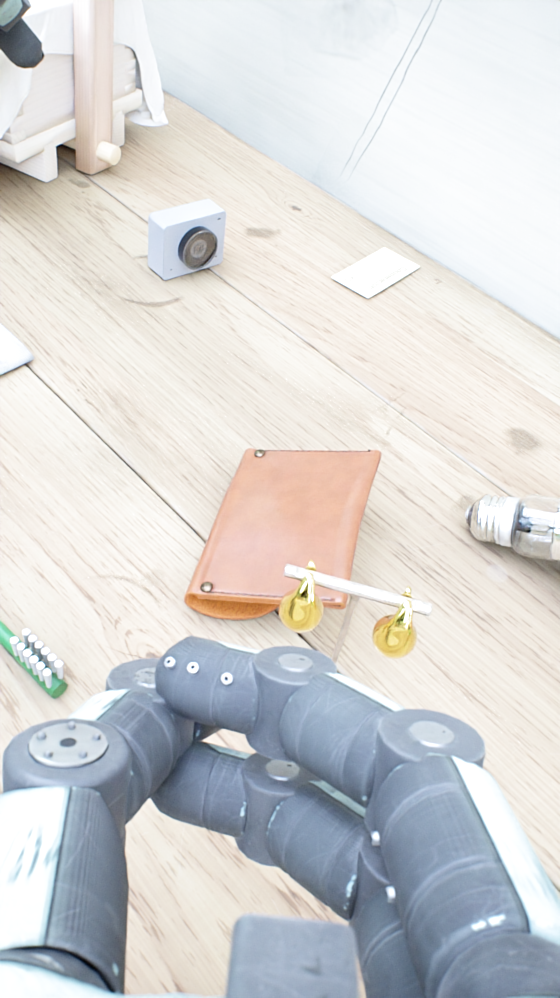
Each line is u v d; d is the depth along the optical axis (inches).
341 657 15.37
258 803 8.02
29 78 23.01
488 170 24.48
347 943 3.63
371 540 17.46
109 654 14.75
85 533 16.56
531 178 23.58
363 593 11.78
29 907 5.23
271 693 7.71
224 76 30.94
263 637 15.44
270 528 15.83
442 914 5.08
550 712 15.16
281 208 26.81
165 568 16.23
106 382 19.79
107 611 15.37
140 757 7.48
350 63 26.47
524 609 16.74
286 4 27.33
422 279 24.97
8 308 21.25
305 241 25.58
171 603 15.68
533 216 24.05
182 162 28.08
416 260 25.69
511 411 21.13
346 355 21.82
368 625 15.95
